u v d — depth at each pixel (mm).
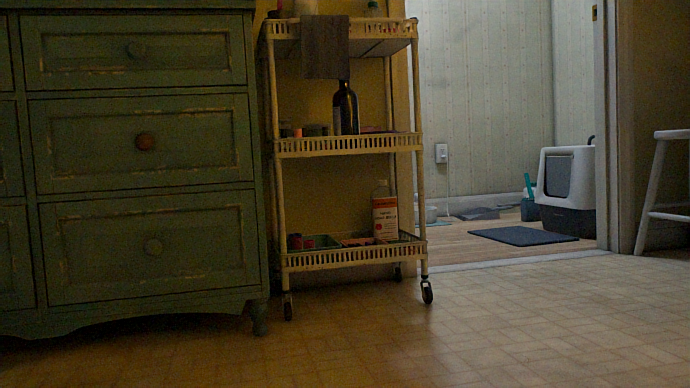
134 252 1257
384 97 1821
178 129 1260
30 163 1199
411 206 1855
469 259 2112
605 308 1418
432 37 3323
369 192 1832
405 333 1312
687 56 2066
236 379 1097
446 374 1065
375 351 1207
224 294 1310
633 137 2019
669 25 2040
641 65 2025
